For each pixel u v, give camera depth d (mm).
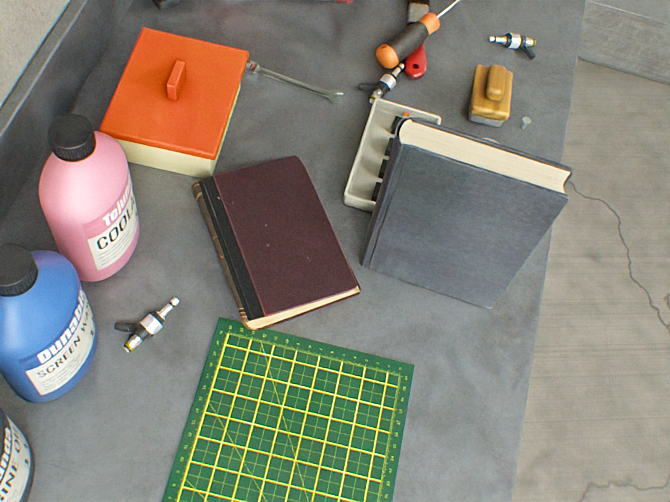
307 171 908
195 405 781
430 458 787
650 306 1962
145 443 759
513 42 1069
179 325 824
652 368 1876
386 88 1003
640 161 2193
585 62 2360
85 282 835
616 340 1902
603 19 2210
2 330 642
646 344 1907
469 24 1100
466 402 821
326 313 852
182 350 811
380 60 1023
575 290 1958
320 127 977
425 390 822
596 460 1746
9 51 805
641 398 1834
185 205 897
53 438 751
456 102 1025
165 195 901
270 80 1005
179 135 869
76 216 720
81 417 764
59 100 907
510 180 676
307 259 848
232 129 959
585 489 1710
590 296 1955
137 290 838
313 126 977
